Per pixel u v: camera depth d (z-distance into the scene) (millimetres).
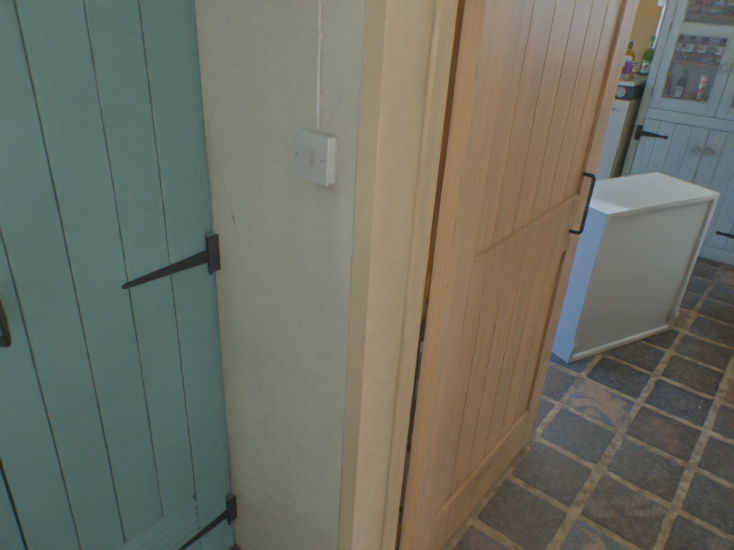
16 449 1087
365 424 1224
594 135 1647
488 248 1342
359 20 879
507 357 1731
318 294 1151
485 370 1611
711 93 3623
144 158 1095
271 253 1203
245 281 1295
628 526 1939
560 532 1903
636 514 1985
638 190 2712
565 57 1324
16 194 938
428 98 991
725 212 3784
